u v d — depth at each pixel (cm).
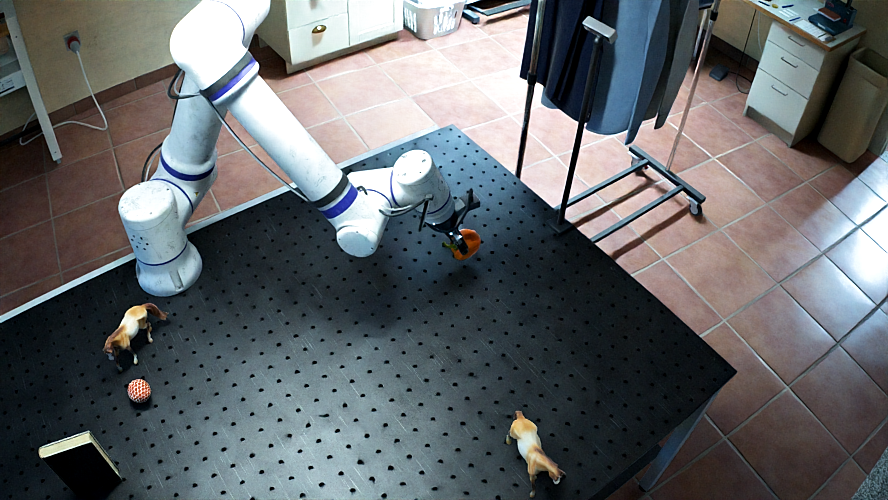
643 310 182.6
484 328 176.7
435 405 159.9
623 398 162.5
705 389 164.5
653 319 180.5
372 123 366.1
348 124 365.2
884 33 335.8
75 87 358.4
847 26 333.1
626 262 300.1
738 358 263.7
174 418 152.9
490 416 158.2
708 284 292.4
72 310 173.6
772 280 295.4
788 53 342.6
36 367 159.1
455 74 405.0
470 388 163.6
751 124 386.5
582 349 172.8
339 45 402.2
